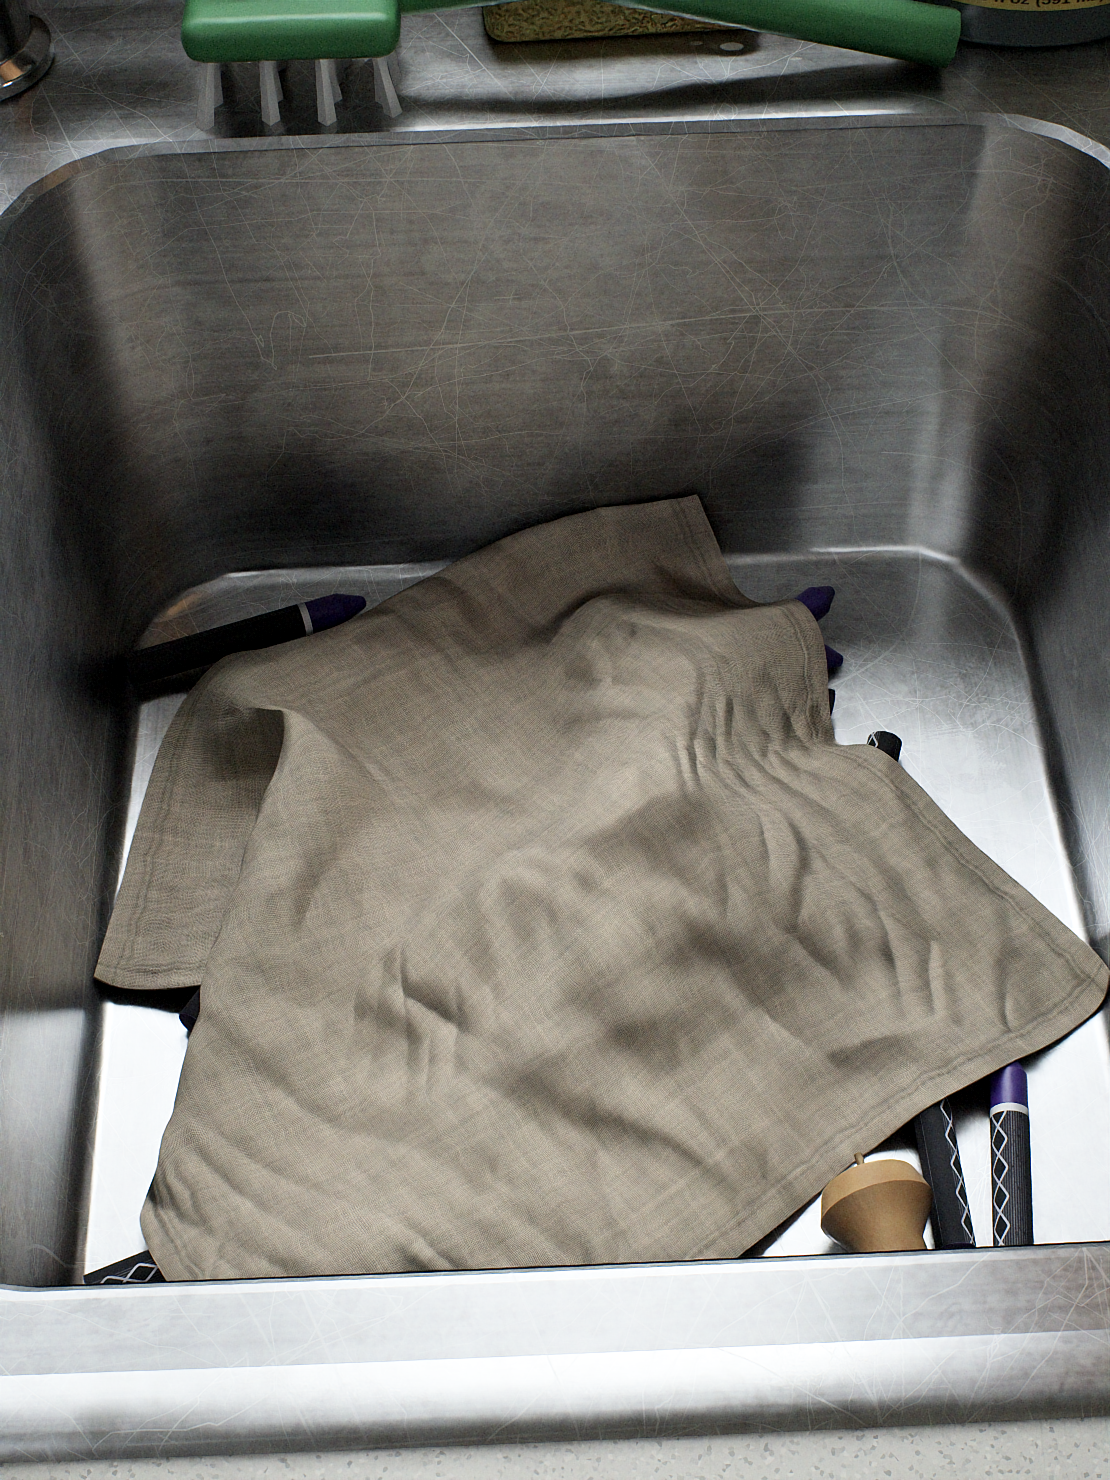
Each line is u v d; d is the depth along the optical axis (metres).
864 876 0.764
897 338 0.802
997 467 0.831
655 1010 0.719
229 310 0.782
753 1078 0.724
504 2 0.724
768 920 0.734
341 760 0.784
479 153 0.739
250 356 0.797
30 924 0.683
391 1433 0.463
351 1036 0.737
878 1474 0.459
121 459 0.809
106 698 0.805
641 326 0.794
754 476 0.847
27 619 0.707
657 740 0.749
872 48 0.737
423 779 0.804
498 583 0.847
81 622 0.777
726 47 0.757
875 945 0.743
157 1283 0.489
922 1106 0.712
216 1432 0.463
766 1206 0.698
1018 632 0.848
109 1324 0.479
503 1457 0.462
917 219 0.764
